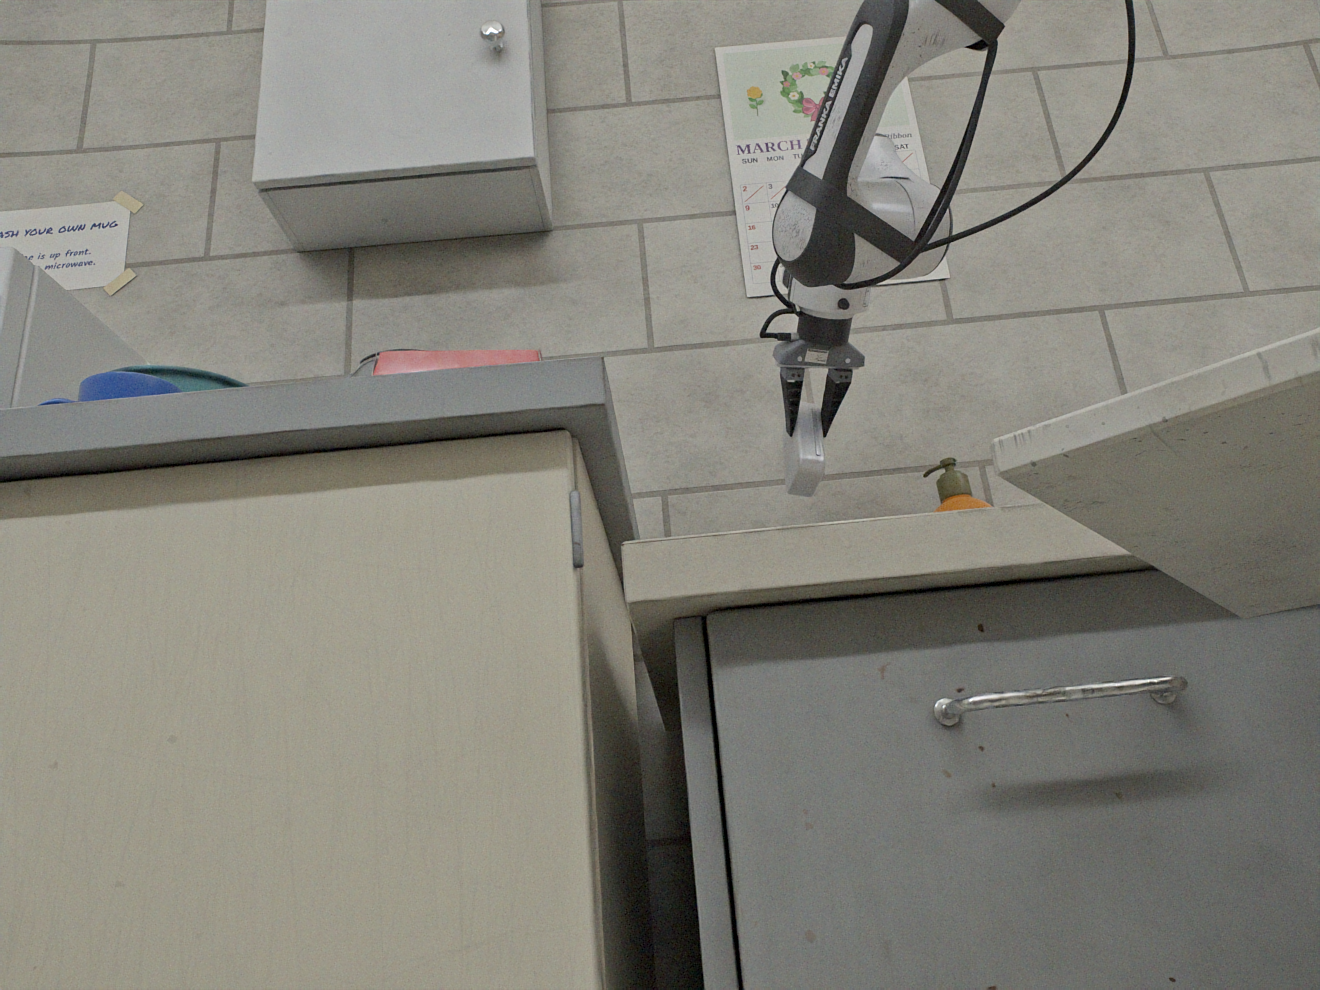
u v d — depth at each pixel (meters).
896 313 1.300
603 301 1.314
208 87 1.455
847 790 0.515
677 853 1.065
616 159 1.397
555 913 0.533
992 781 0.516
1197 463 0.274
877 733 0.525
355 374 1.041
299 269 1.339
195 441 0.610
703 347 1.287
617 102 1.433
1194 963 0.484
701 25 1.482
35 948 0.532
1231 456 0.271
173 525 0.617
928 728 0.526
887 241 0.895
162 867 0.545
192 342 1.302
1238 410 0.239
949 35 0.815
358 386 0.620
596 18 1.490
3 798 0.560
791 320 1.299
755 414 1.251
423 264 1.339
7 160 1.412
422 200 1.272
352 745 0.567
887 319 1.297
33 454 0.608
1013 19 1.476
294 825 0.552
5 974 0.529
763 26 1.479
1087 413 0.257
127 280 1.336
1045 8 1.483
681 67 1.454
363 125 1.238
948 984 0.482
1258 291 1.303
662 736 1.110
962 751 0.521
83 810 0.556
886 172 0.942
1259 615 0.545
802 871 0.502
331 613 0.595
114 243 1.358
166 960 0.528
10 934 0.535
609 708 0.723
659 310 1.308
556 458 0.629
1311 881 0.496
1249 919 0.490
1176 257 1.323
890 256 0.905
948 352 1.278
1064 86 1.430
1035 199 0.908
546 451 0.631
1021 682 0.534
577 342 1.293
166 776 0.562
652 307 1.310
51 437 0.611
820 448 1.088
